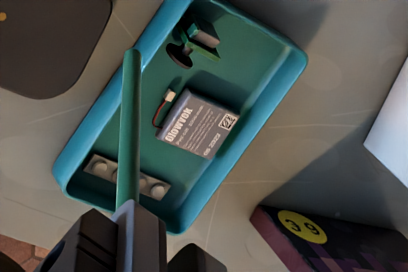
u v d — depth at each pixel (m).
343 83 0.645
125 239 0.158
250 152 0.641
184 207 0.628
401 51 0.652
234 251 0.681
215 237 0.666
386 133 0.661
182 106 0.582
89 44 0.538
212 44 0.552
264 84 0.612
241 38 0.589
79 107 0.567
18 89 0.534
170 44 0.561
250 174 0.651
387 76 0.658
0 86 0.529
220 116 0.597
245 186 0.654
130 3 0.547
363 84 0.653
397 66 0.657
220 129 0.603
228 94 0.606
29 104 0.552
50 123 0.564
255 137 0.636
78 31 0.531
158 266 0.154
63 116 0.566
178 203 0.631
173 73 0.581
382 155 0.662
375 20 0.629
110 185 0.603
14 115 0.552
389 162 0.656
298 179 0.672
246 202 0.662
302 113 0.643
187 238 0.656
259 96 0.612
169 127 0.586
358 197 0.707
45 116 0.561
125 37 0.557
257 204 0.667
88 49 0.539
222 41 0.584
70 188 0.577
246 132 0.610
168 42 0.568
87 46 0.538
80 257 0.148
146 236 0.159
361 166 0.692
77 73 0.544
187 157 0.618
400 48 0.650
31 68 0.530
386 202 0.722
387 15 0.631
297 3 0.596
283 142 0.649
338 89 0.645
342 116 0.659
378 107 0.669
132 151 0.207
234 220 0.666
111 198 0.603
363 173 0.696
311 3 0.600
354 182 0.697
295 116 0.641
